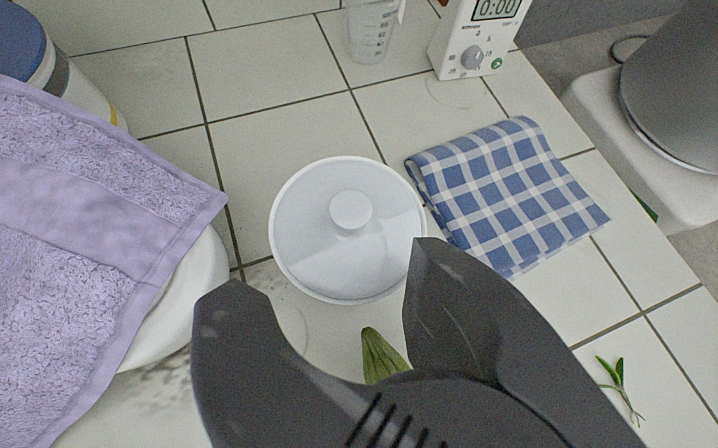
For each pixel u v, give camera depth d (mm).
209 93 283
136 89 279
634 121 402
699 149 342
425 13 349
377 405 60
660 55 350
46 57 181
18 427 143
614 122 405
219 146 261
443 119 290
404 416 59
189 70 292
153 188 167
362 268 161
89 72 282
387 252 165
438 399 62
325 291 157
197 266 163
